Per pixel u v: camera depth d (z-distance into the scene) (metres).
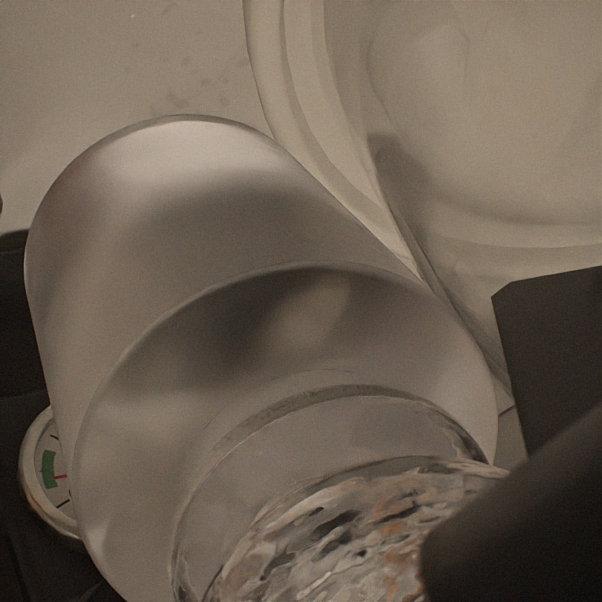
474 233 0.447
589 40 0.404
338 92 0.386
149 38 0.470
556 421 0.065
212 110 0.501
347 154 0.404
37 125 0.480
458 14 0.381
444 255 0.441
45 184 0.499
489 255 0.452
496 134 0.418
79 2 0.451
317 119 0.390
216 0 0.468
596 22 0.400
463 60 0.393
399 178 0.418
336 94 0.386
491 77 0.401
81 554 0.436
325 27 0.369
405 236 0.430
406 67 0.388
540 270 0.462
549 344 0.079
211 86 0.493
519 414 0.071
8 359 0.484
